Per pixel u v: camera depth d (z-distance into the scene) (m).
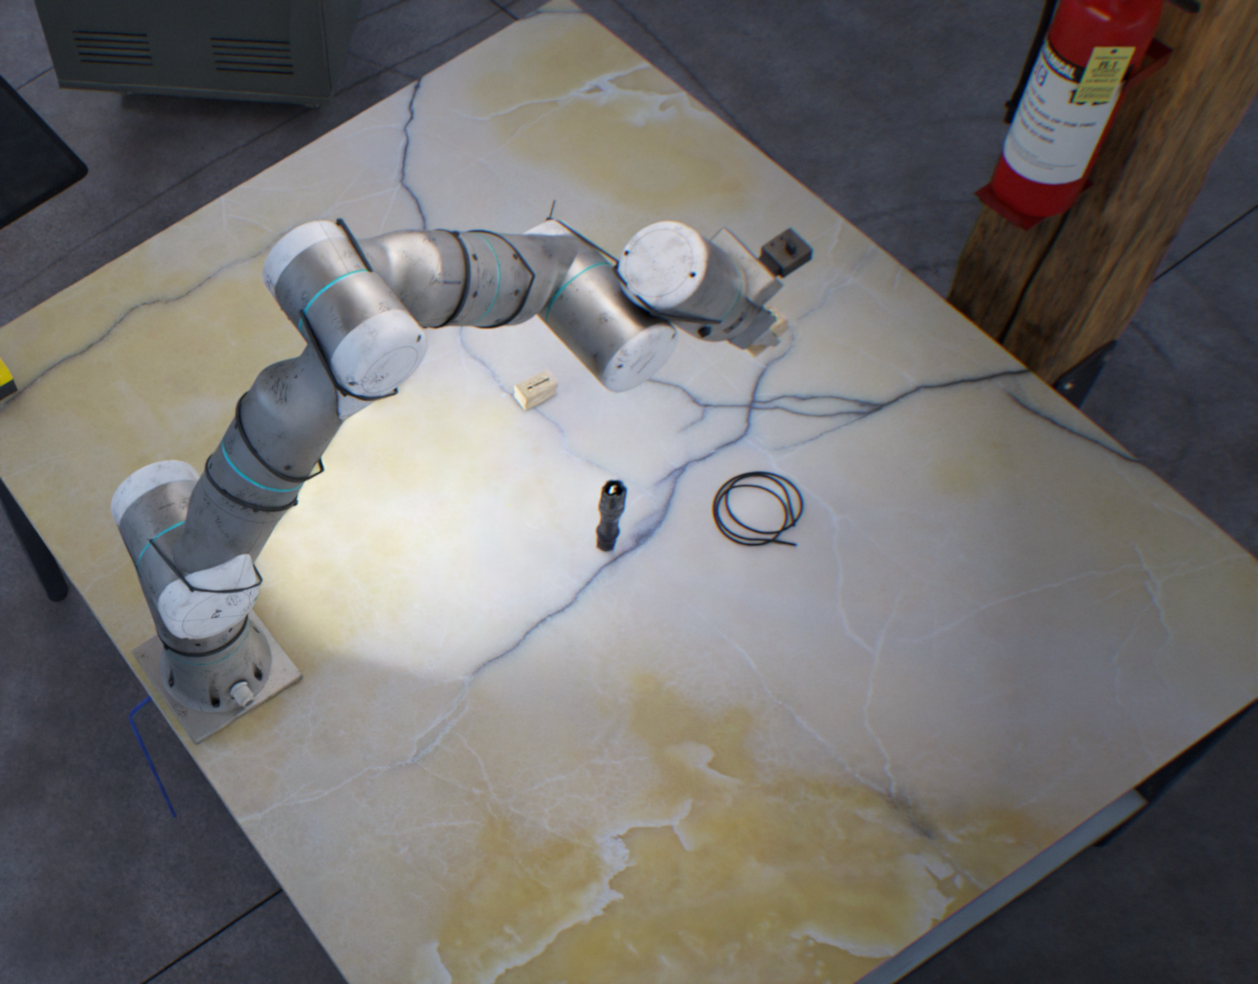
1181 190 2.365
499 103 2.603
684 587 2.120
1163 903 2.483
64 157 3.822
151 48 3.504
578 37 2.634
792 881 1.904
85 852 2.957
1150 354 2.944
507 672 2.120
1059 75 2.102
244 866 2.874
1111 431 2.889
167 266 2.593
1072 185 2.253
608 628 2.117
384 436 2.342
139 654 2.247
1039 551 2.029
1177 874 2.498
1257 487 2.772
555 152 2.527
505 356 2.362
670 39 3.586
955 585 2.034
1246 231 3.020
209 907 2.851
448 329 2.408
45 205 3.770
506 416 2.311
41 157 3.839
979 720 1.944
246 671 2.144
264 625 2.225
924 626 2.017
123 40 3.508
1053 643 1.967
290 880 2.050
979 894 1.846
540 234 1.779
